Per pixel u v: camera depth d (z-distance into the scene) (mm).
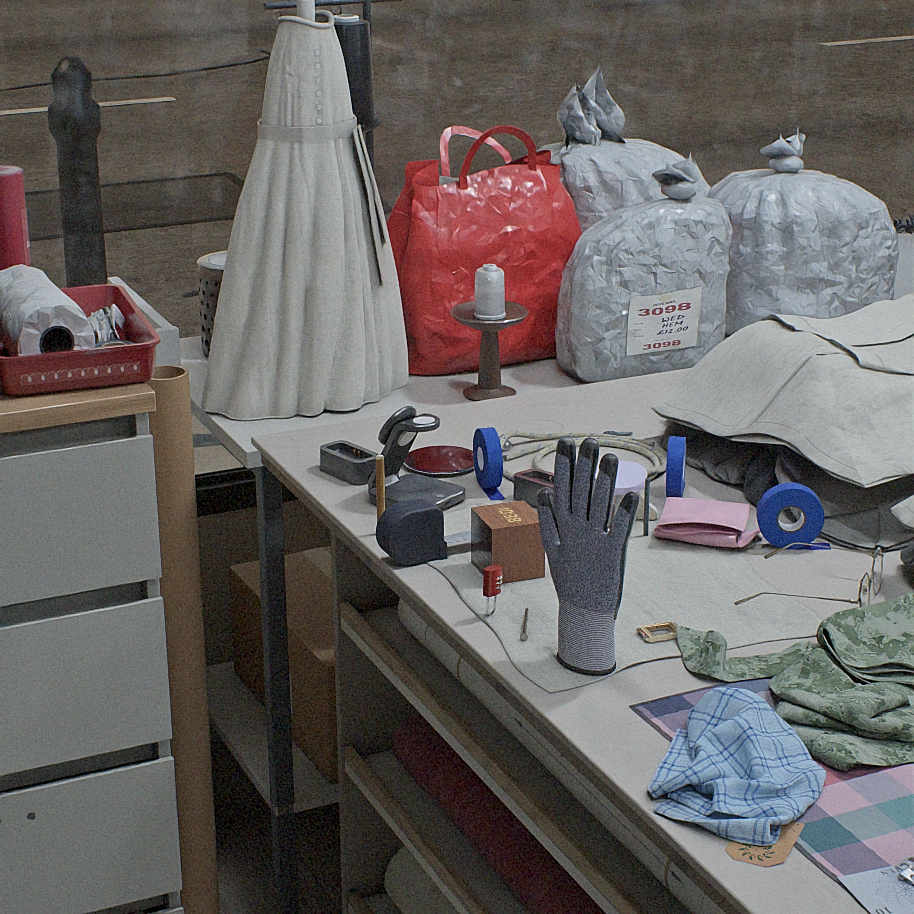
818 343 2389
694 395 2494
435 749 2638
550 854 2380
